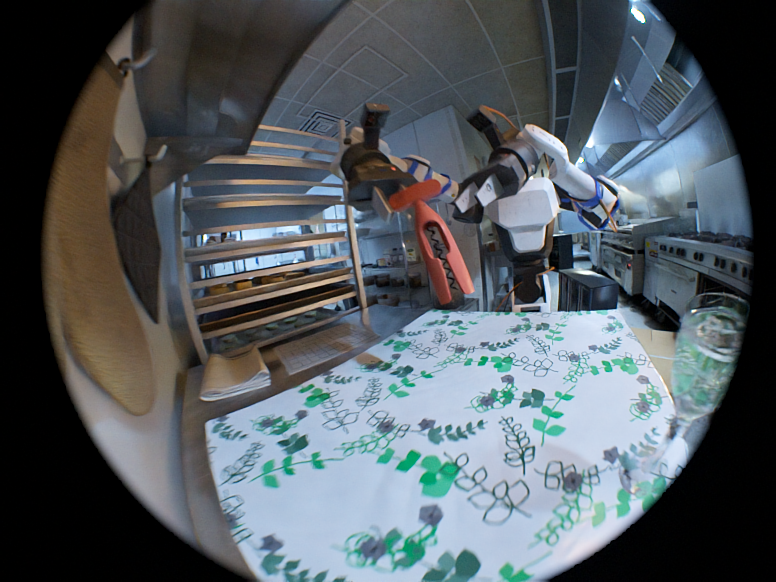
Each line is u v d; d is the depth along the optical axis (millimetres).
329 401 272
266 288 582
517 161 278
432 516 77
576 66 790
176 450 86
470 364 335
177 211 336
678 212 845
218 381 255
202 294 629
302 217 1000
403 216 2458
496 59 1198
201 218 522
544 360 273
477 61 1267
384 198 281
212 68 146
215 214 540
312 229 7235
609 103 1148
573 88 1089
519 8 558
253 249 545
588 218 351
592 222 349
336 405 263
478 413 209
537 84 1437
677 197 815
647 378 104
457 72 1458
